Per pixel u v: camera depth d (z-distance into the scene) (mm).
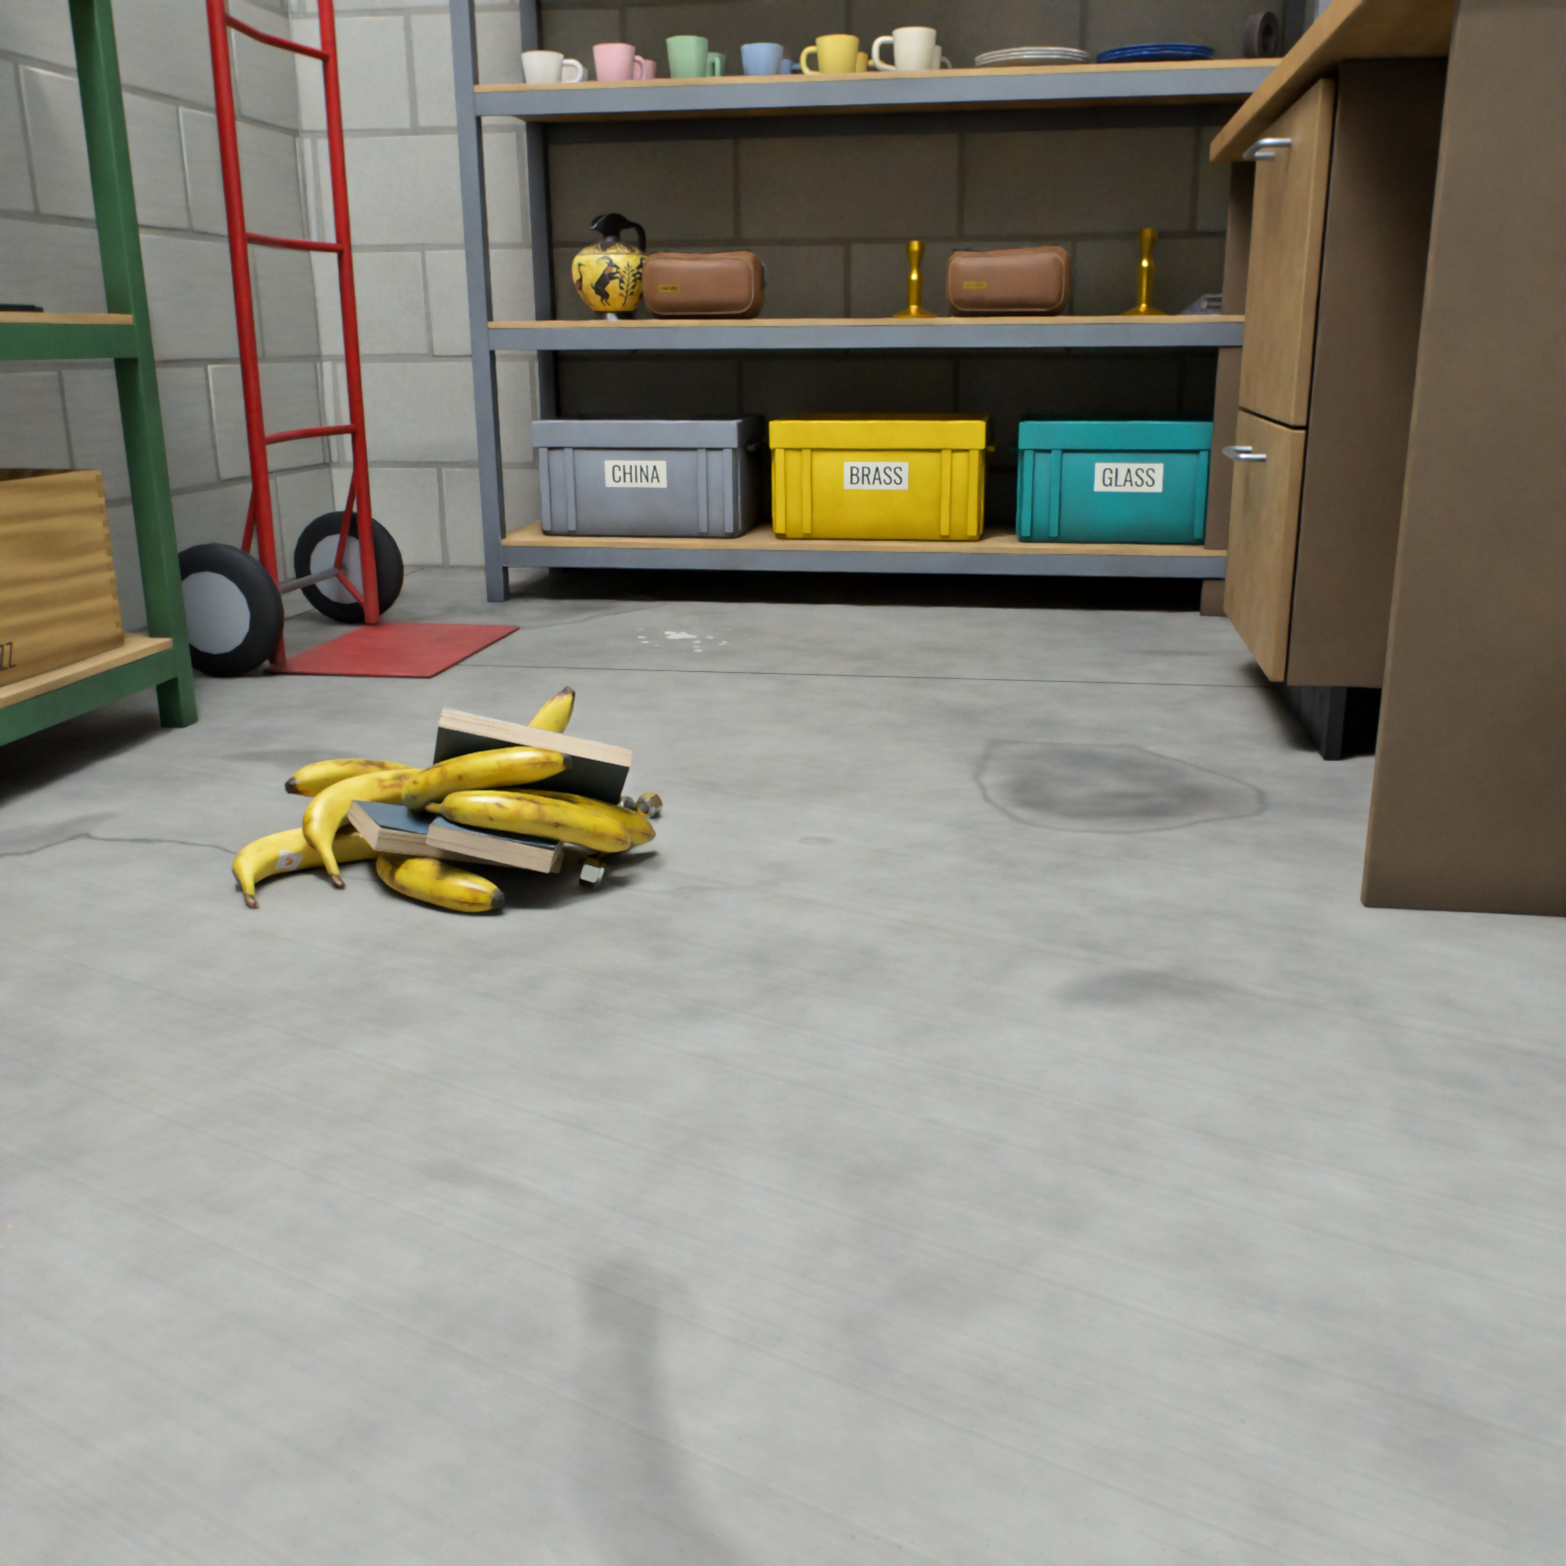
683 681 2254
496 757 1376
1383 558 1737
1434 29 1444
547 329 2786
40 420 2383
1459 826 1313
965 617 2753
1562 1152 942
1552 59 1142
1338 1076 1041
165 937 1298
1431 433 1228
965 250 2705
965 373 3098
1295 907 1348
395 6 3072
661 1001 1166
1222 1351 760
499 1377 744
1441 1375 741
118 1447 699
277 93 3073
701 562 2863
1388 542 1732
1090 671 2303
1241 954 1247
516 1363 755
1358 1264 830
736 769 1792
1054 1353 759
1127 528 2782
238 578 2238
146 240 2646
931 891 1393
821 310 3109
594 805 1420
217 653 2276
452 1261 839
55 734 1973
